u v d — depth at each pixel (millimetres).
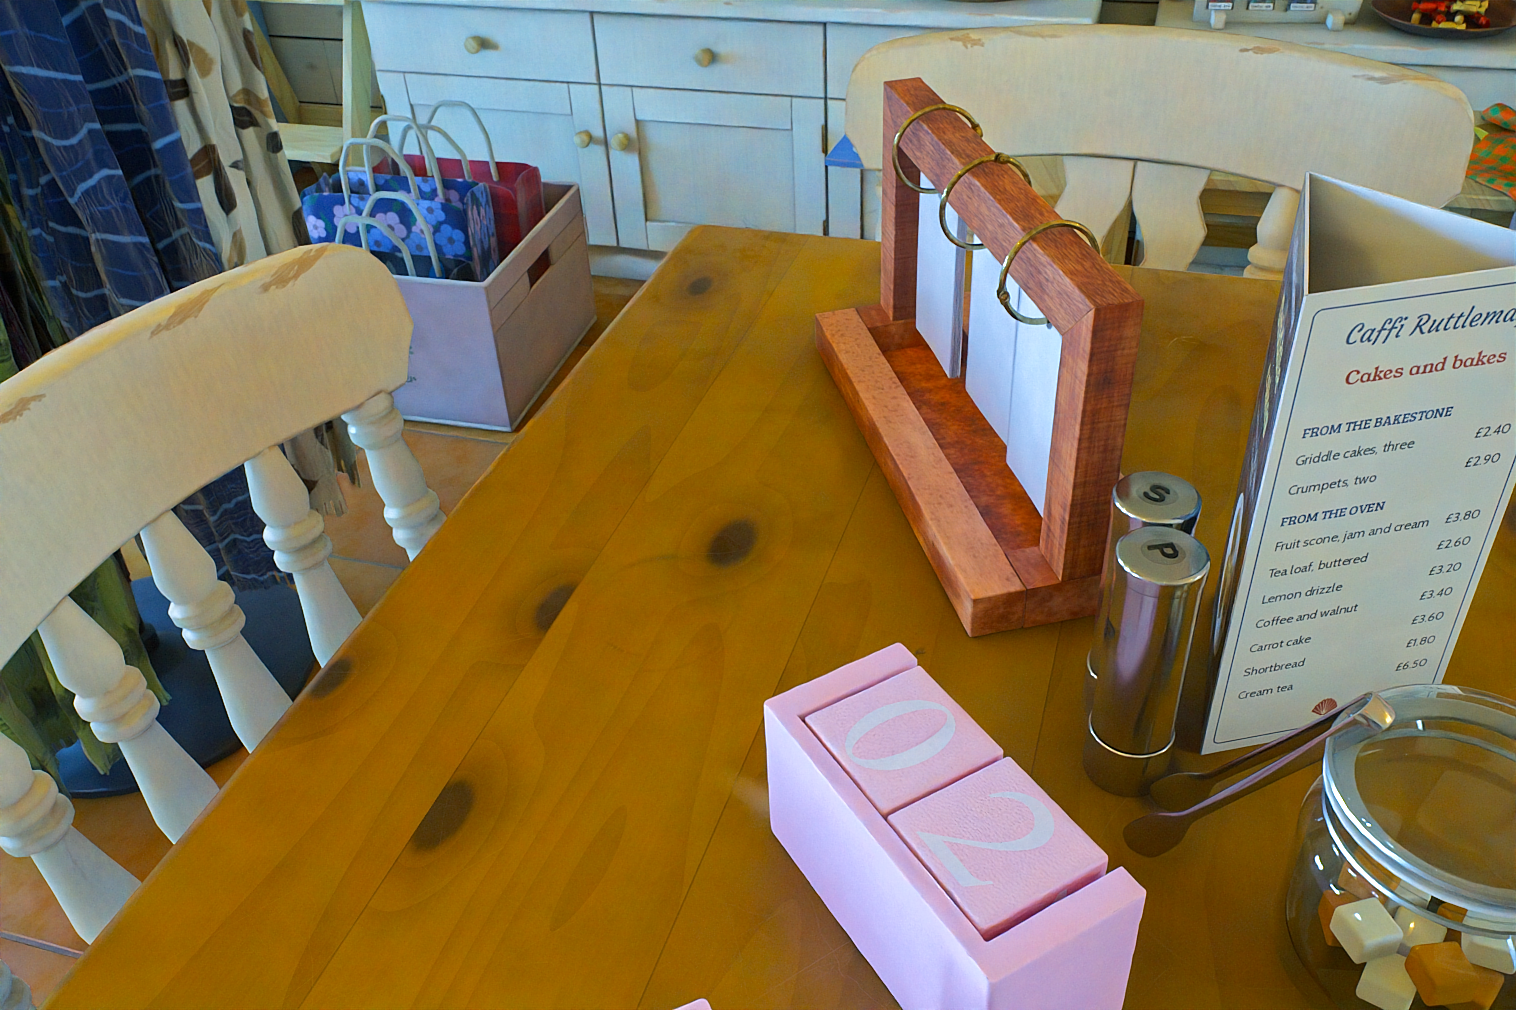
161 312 665
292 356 731
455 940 475
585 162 2428
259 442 720
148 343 657
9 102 1119
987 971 376
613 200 2466
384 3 2358
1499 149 1764
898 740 450
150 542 675
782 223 2391
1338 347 422
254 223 1332
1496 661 568
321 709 574
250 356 709
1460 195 1690
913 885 401
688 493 694
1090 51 975
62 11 1107
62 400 616
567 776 537
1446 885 369
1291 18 2034
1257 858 490
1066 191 1031
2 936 1391
